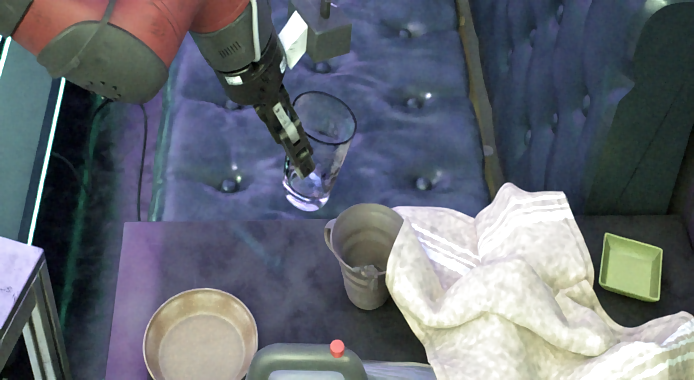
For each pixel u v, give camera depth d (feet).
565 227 4.262
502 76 6.240
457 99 6.240
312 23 3.406
